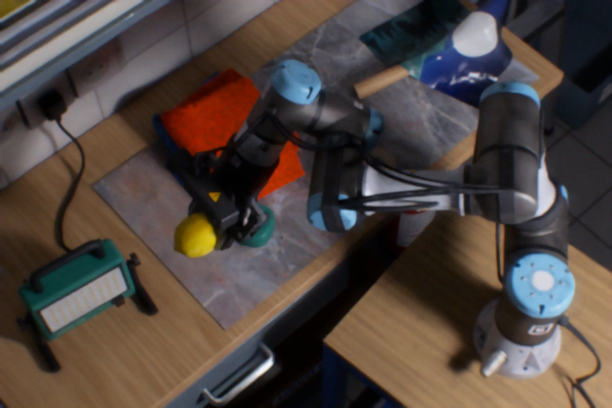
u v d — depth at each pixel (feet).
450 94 5.843
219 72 5.917
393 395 4.829
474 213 3.942
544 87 5.876
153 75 5.846
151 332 5.103
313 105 4.143
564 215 4.600
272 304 5.177
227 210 4.237
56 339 5.088
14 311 5.170
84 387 4.956
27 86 4.064
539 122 4.105
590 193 8.927
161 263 5.305
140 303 5.187
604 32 9.847
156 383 4.963
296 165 5.517
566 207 4.703
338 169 4.038
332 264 5.331
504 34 6.083
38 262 5.314
